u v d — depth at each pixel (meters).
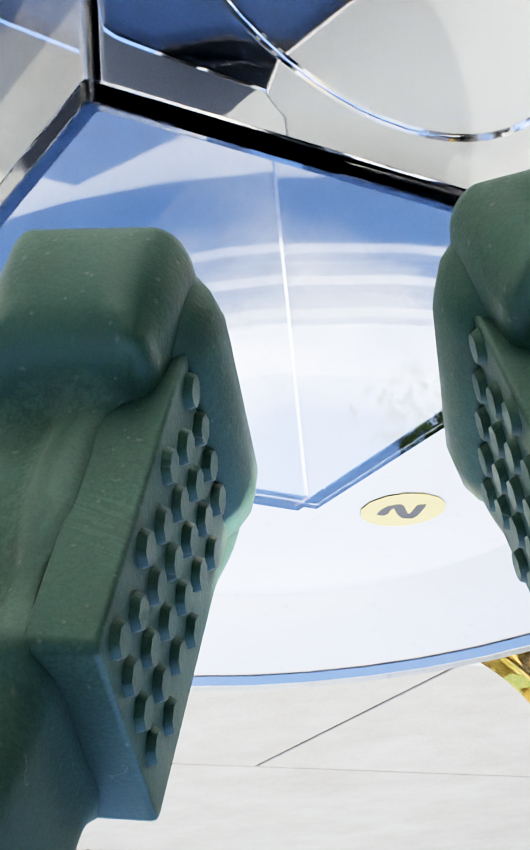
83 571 0.113
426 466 0.381
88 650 0.108
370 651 0.480
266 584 0.449
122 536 0.115
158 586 0.119
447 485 0.392
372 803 4.686
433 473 0.385
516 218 0.122
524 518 0.127
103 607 0.110
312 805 4.638
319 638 0.473
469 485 0.141
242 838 5.024
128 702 0.114
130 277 0.125
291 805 4.613
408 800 4.690
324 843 5.229
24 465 0.123
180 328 0.128
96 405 0.124
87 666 0.109
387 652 0.481
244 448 0.139
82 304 0.124
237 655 0.477
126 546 0.114
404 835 5.218
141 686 0.117
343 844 5.276
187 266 0.130
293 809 4.669
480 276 0.124
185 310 0.129
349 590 0.455
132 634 0.115
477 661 0.483
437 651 0.480
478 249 0.124
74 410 0.124
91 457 0.121
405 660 0.485
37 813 0.109
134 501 0.117
